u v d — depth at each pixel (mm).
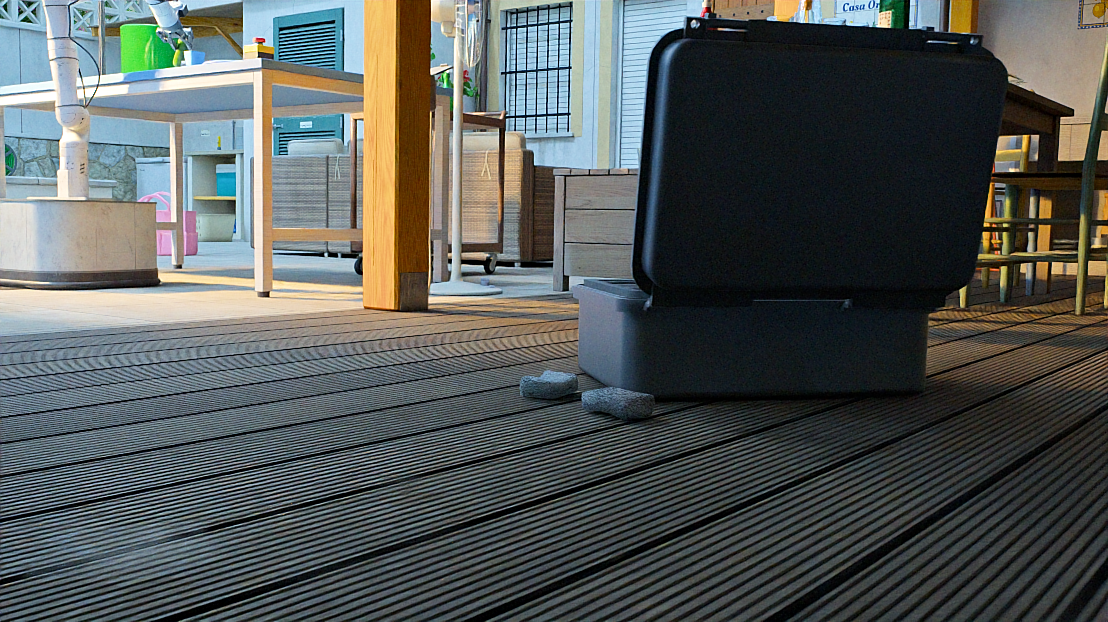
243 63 3444
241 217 11030
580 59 9176
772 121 1455
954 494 1104
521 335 2524
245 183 10058
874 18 7654
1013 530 972
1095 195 6770
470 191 6034
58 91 3772
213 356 2041
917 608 770
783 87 1445
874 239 1536
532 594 788
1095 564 878
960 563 874
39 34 11327
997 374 2000
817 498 1072
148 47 4596
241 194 11011
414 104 3054
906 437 1416
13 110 11165
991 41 7200
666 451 1282
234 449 1247
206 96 4274
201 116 4953
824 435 1394
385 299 3072
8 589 773
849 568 859
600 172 3896
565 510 1013
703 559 876
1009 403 1671
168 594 769
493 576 822
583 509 1016
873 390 1678
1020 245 5009
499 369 1939
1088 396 1756
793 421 1507
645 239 1503
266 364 1949
